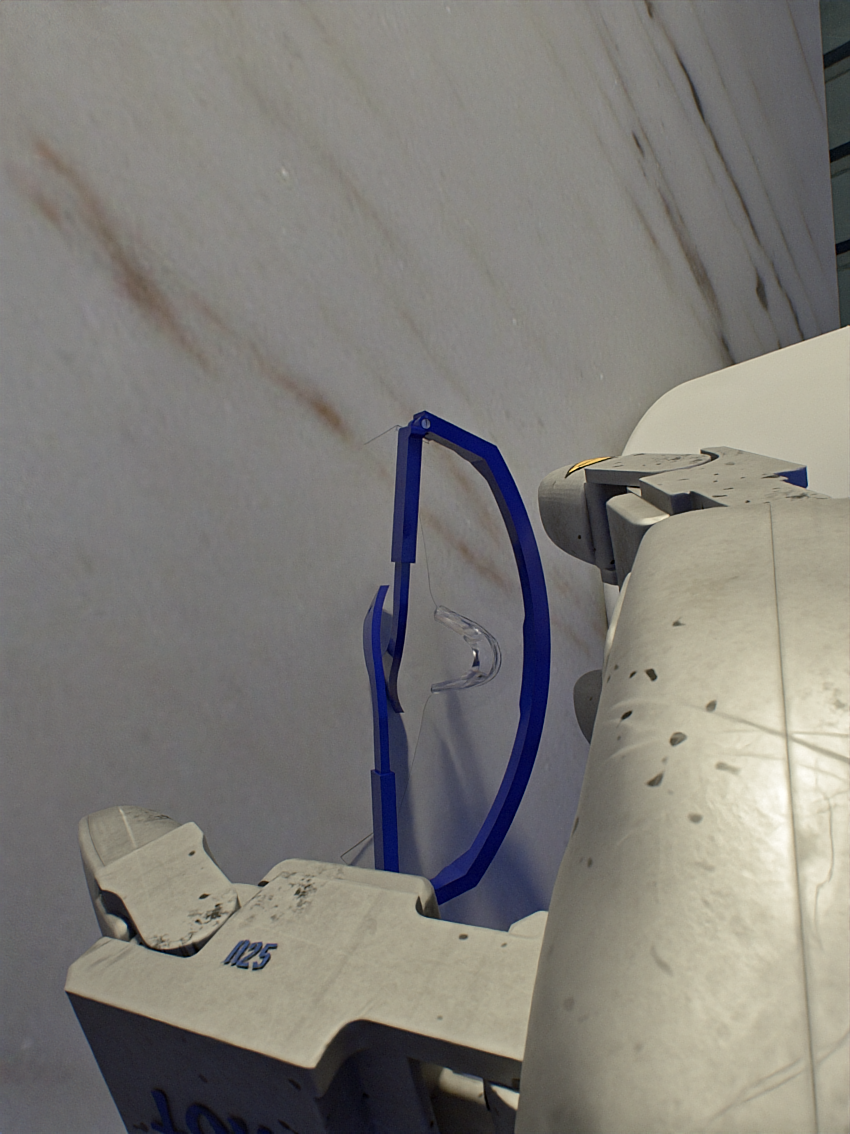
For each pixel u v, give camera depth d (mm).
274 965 73
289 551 241
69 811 193
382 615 267
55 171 195
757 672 57
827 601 61
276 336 240
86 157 201
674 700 58
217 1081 68
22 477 188
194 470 219
